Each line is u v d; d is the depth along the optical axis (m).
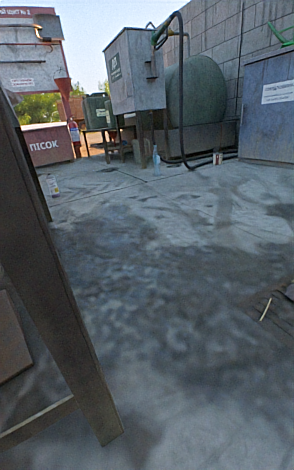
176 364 0.440
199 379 0.409
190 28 2.761
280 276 0.632
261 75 1.625
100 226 1.079
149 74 1.891
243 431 0.335
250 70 1.686
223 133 2.534
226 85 2.569
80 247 0.913
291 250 0.737
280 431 0.329
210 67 2.209
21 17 2.663
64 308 0.202
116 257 0.816
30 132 2.824
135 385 0.412
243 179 1.534
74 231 1.060
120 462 0.318
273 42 1.985
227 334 0.486
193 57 2.118
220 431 0.338
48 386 0.426
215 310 0.549
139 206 1.268
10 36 2.691
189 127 2.288
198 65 2.141
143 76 1.874
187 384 0.404
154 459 0.318
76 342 0.225
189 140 2.350
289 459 0.299
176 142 2.283
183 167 2.085
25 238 0.161
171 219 1.062
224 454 0.314
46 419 0.249
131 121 3.060
